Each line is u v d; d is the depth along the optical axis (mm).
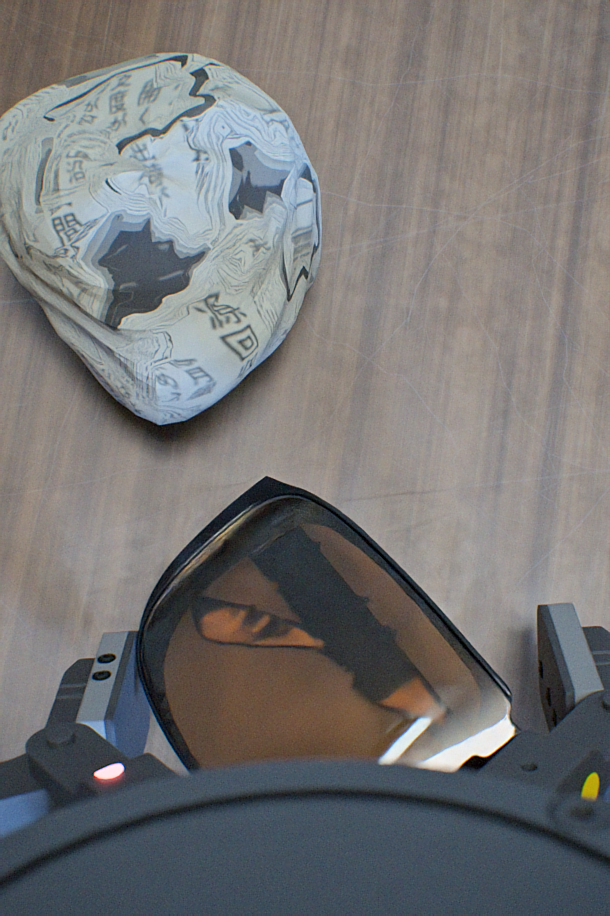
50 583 306
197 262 265
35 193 266
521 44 339
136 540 309
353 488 314
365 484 314
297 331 321
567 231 330
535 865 84
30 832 89
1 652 302
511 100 336
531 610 310
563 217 330
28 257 274
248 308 274
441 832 87
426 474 316
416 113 334
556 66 339
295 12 338
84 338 282
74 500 310
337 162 330
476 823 88
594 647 271
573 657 260
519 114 335
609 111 337
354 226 327
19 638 303
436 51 338
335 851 86
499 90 336
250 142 271
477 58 338
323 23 338
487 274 326
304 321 322
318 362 320
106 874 85
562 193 332
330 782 93
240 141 270
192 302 267
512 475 317
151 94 273
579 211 331
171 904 82
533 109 336
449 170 331
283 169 274
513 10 341
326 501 287
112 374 282
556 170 333
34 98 282
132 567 308
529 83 337
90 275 265
